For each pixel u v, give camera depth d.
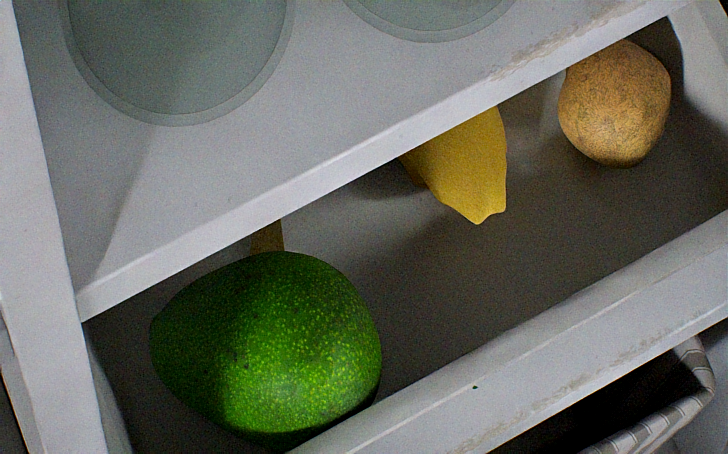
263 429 0.829
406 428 0.882
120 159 0.590
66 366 0.595
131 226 0.583
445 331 0.895
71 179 0.587
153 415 0.877
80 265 0.578
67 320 0.572
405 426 0.882
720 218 0.861
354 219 0.912
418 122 0.601
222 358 0.824
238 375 0.822
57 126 0.593
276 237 0.902
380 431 0.823
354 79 0.601
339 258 0.905
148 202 0.585
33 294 0.549
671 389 1.021
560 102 0.911
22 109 0.474
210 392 0.831
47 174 0.504
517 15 0.611
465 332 0.895
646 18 0.626
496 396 0.888
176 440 0.873
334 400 0.821
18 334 0.563
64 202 0.585
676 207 0.920
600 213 0.917
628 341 0.899
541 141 0.929
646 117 0.895
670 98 0.909
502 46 0.607
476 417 0.885
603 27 0.615
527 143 0.928
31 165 0.496
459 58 0.605
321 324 0.818
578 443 1.149
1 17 0.441
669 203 0.920
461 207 0.884
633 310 0.905
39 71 0.599
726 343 1.038
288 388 0.817
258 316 0.820
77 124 0.593
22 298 0.547
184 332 0.836
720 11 0.896
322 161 0.592
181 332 0.837
